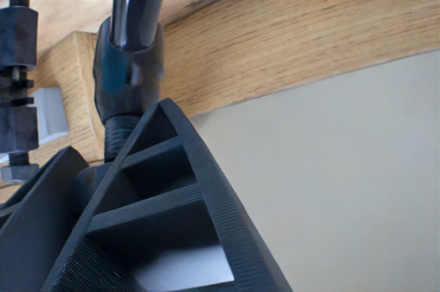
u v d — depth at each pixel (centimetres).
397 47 20.2
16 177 10.5
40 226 5.7
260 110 27.9
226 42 26.9
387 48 20.6
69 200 6.7
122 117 6.7
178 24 28.9
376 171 23.7
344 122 24.5
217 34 27.2
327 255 26.6
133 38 6.4
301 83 24.5
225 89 27.6
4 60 10.1
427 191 21.7
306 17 23.3
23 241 5.2
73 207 6.4
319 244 26.9
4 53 10.1
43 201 6.0
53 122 24.6
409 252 22.8
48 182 6.3
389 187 23.3
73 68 24.6
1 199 35.3
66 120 25.9
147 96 6.9
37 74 27.5
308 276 27.8
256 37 25.6
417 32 19.2
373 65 21.6
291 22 23.9
